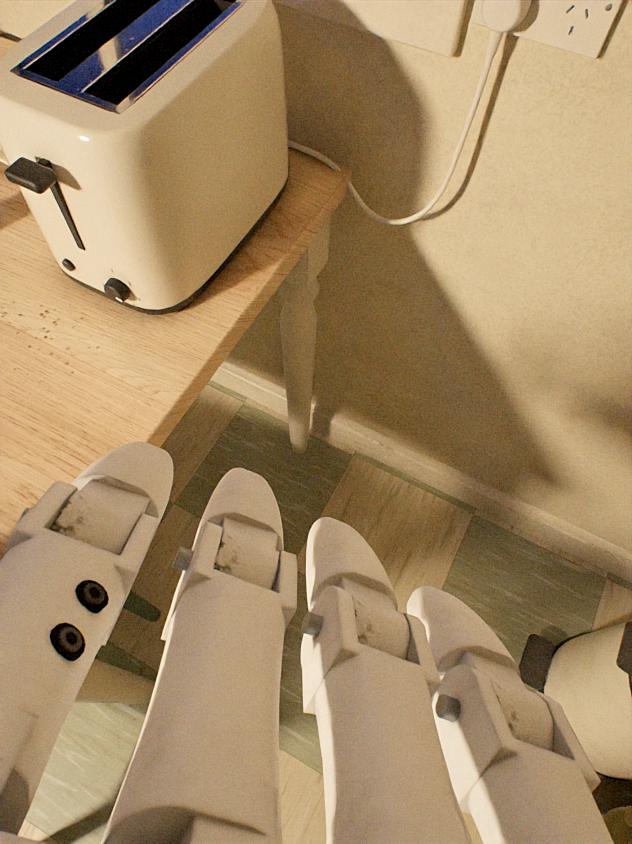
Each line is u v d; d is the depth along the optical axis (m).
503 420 0.971
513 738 0.067
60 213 0.478
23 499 0.471
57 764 1.016
